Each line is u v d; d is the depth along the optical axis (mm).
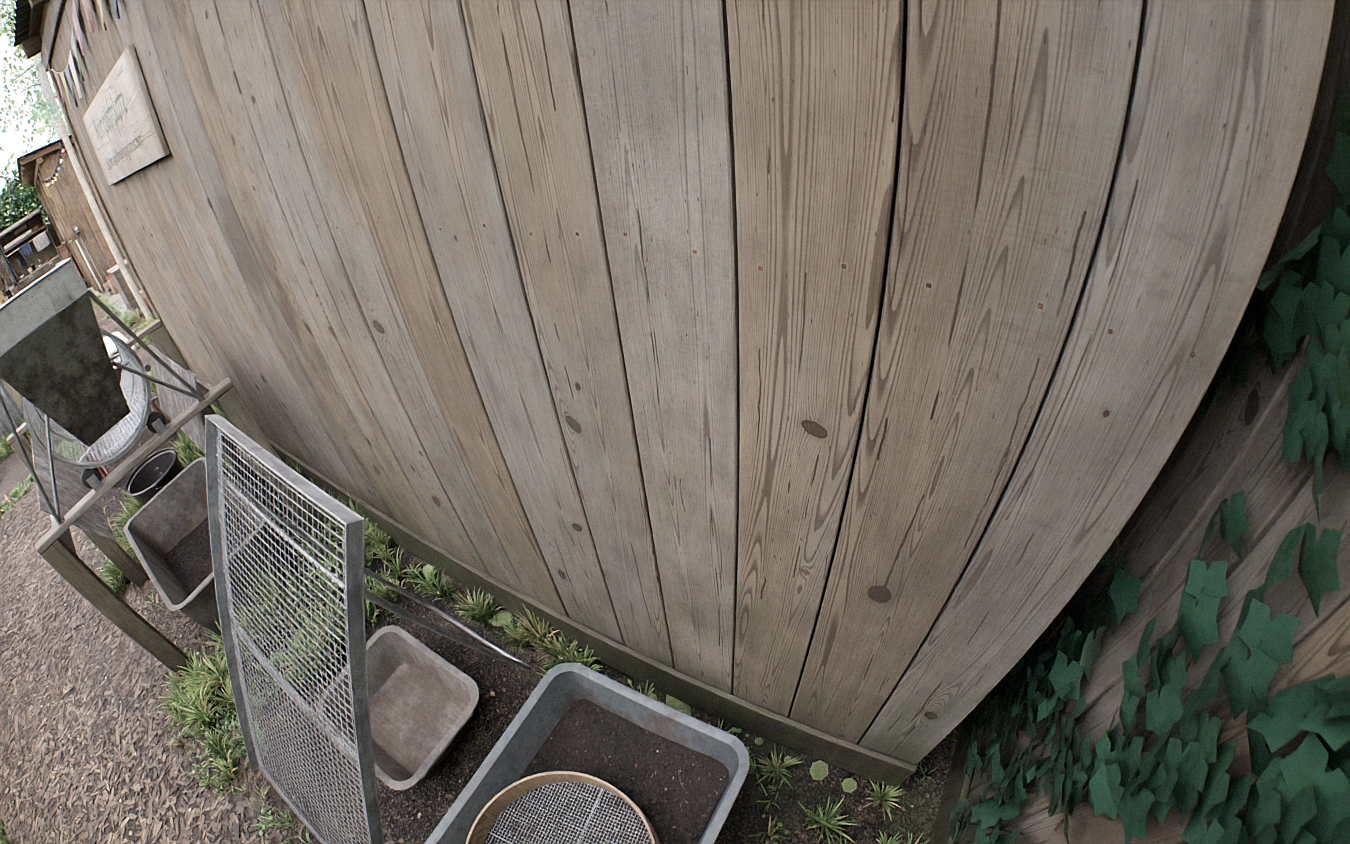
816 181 381
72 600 1560
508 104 466
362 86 531
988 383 406
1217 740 246
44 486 954
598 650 1275
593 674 1048
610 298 568
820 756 1056
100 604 1008
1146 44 199
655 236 489
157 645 1177
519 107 463
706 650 1000
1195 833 220
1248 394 363
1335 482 220
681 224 467
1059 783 479
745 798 1052
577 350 646
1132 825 305
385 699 1284
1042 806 547
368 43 484
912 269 385
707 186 430
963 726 1050
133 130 944
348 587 657
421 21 440
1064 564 466
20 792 898
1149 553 521
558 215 528
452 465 1055
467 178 554
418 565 1589
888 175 350
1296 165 174
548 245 561
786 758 1103
